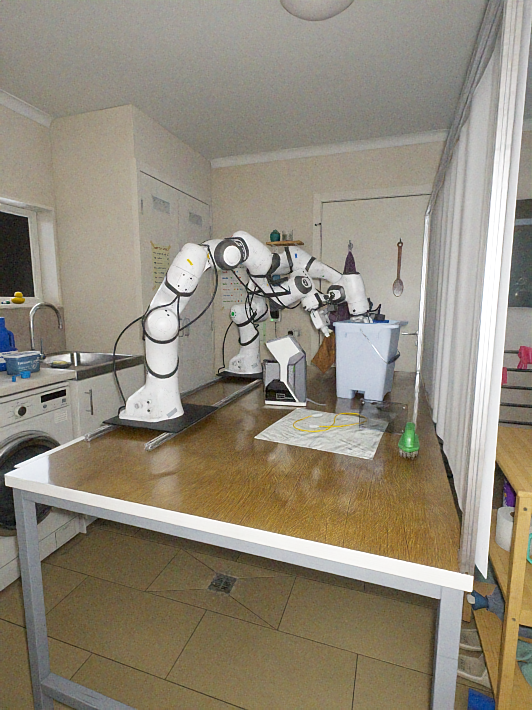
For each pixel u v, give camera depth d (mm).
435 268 1702
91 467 1001
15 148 2233
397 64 1860
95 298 2506
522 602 987
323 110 2317
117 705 983
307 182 2957
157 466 1007
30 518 988
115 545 1954
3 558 1630
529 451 1160
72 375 1893
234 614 1528
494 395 581
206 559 1849
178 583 1694
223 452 1099
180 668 1306
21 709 1175
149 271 2454
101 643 1400
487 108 774
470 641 1391
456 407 956
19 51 1764
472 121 894
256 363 2119
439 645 655
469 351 822
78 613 1533
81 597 1614
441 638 652
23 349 2330
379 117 2406
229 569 1781
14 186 2238
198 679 1268
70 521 1973
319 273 1834
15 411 1634
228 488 892
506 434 1304
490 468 591
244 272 3221
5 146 2176
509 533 1177
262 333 3243
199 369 3158
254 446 1143
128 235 2360
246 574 1749
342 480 931
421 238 2757
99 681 1261
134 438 1208
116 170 2326
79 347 2605
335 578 1725
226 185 3170
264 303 2087
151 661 1331
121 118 2267
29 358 1832
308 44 1713
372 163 2790
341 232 2930
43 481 925
